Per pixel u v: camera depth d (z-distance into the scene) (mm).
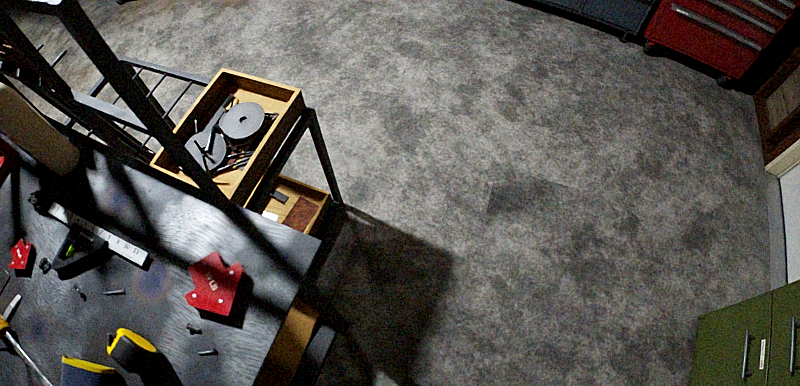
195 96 1949
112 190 674
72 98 627
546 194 1671
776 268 1471
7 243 618
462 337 1407
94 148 721
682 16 1760
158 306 575
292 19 2211
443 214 1632
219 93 1110
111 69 445
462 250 1561
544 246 1564
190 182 914
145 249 620
